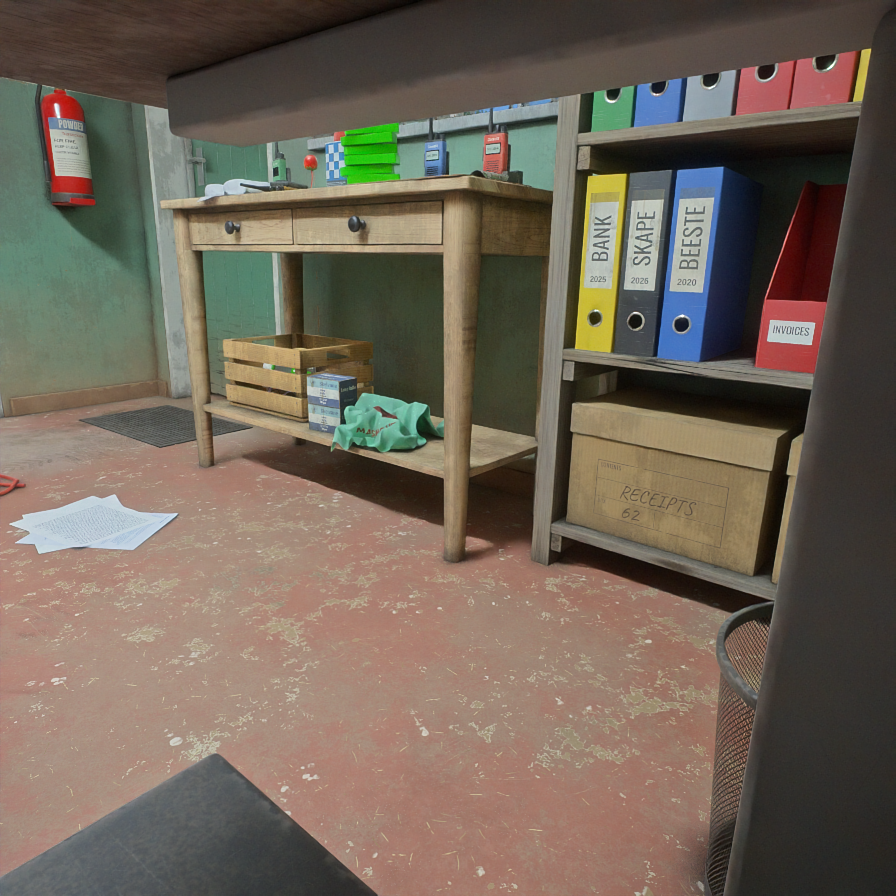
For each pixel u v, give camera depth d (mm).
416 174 1872
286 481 1933
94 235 2748
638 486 1282
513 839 747
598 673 1054
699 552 1228
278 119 319
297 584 1322
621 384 1537
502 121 1638
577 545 1534
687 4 188
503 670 1057
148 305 2977
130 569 1371
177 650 1093
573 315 1303
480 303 1818
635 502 1293
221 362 3034
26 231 2557
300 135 359
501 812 784
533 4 218
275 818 329
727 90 1042
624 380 1545
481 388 1874
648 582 1361
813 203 1197
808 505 199
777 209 1311
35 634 1130
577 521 1388
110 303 2849
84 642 1110
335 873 300
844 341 184
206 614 1204
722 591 1330
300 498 1798
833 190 1194
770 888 231
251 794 344
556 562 1444
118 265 2844
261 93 312
